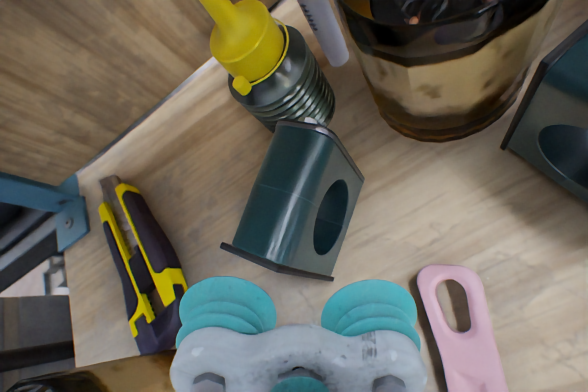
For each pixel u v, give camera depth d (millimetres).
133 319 221
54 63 202
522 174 157
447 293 159
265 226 128
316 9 172
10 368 247
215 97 260
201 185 244
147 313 217
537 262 147
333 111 205
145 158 279
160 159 271
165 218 252
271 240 125
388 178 185
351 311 97
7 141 234
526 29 107
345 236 188
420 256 168
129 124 262
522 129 134
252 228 130
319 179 132
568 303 139
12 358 246
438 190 172
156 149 276
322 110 195
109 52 209
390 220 179
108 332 250
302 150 130
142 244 233
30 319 307
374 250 179
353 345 87
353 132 201
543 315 142
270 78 161
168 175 262
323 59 224
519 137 140
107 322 253
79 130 249
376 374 84
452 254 162
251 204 133
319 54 226
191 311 97
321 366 82
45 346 268
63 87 217
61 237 297
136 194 261
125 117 255
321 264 158
